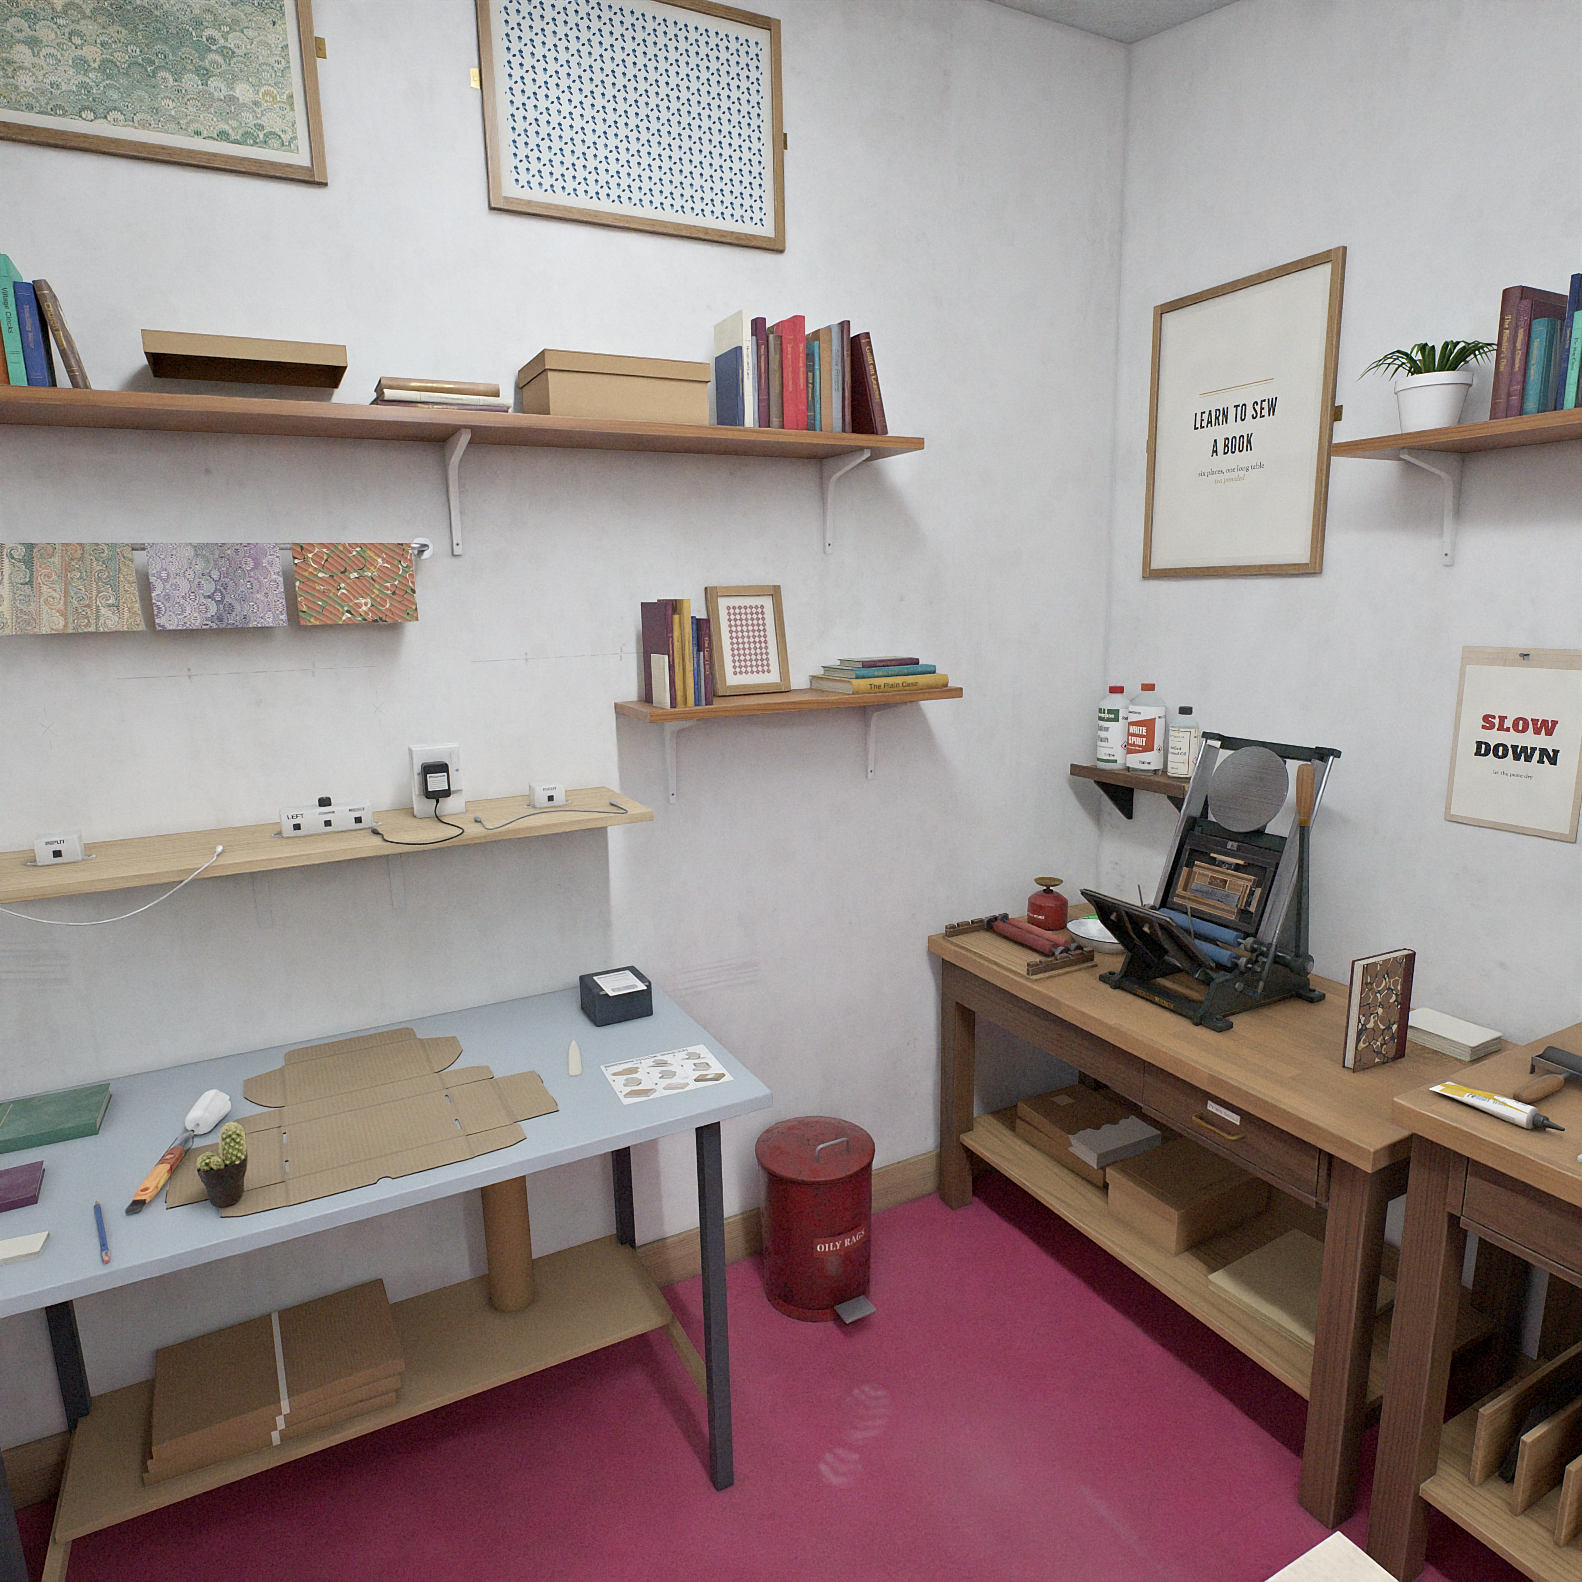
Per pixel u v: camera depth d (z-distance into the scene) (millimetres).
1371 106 2013
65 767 1737
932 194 2325
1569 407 1603
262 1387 1791
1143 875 2777
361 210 1805
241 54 1678
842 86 2182
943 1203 2764
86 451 1678
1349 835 2230
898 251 2309
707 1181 1761
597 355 1833
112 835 1786
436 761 1891
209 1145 1603
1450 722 2013
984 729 2651
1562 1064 1586
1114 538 2735
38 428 1644
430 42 1810
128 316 1674
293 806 1915
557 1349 1981
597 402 1852
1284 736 2346
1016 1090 2923
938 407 2426
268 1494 1899
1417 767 2082
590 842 2200
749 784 2357
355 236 1807
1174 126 2422
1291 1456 1933
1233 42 2261
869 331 2308
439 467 1935
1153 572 2608
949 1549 1762
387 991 2052
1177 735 2485
